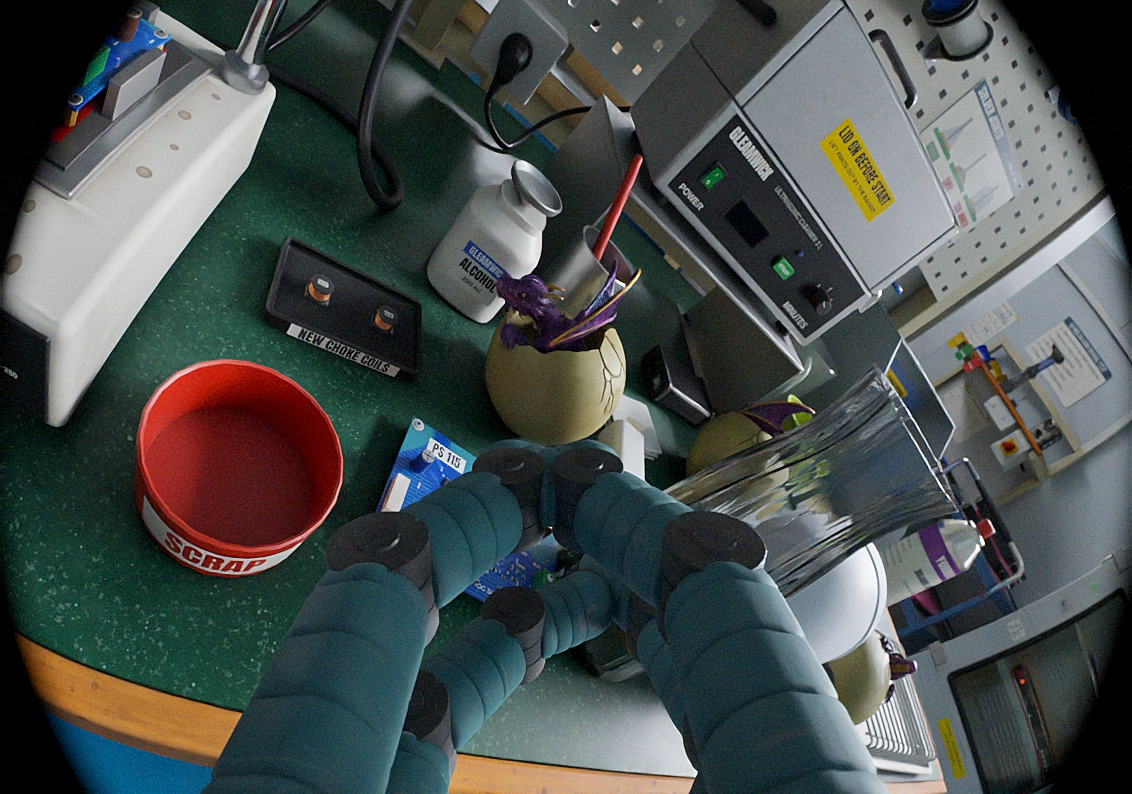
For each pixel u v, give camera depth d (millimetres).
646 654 122
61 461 161
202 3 330
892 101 378
